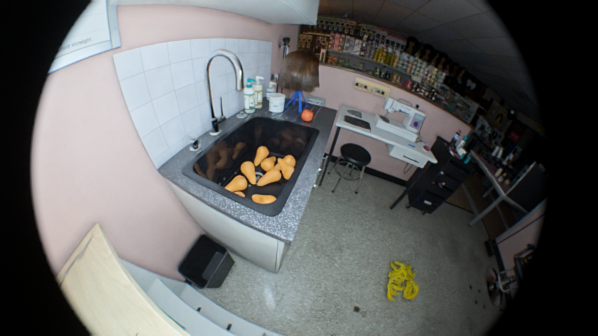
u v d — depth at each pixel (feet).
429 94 6.484
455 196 5.410
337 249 3.635
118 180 0.969
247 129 2.510
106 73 0.543
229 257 2.684
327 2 7.169
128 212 1.124
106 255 0.562
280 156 2.902
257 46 2.388
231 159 2.300
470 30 2.350
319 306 2.527
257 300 2.543
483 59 3.568
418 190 4.213
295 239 3.791
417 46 8.236
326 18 10.016
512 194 1.988
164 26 0.811
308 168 1.722
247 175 2.305
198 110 1.824
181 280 2.189
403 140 3.444
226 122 2.380
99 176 0.743
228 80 2.141
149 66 0.906
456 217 4.375
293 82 2.454
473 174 7.581
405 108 3.121
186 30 1.068
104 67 0.500
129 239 1.127
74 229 0.447
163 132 1.403
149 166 1.352
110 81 0.613
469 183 6.495
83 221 0.558
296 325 2.178
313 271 3.175
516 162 5.051
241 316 2.207
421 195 4.002
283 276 3.038
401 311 2.184
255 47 2.352
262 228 1.145
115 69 0.607
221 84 2.037
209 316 1.883
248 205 1.270
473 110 5.518
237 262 3.152
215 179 2.035
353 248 3.659
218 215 1.491
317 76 2.749
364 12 7.327
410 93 3.531
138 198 1.257
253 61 2.509
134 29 0.561
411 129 3.327
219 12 1.284
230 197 1.307
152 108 1.153
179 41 1.060
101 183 0.771
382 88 3.829
